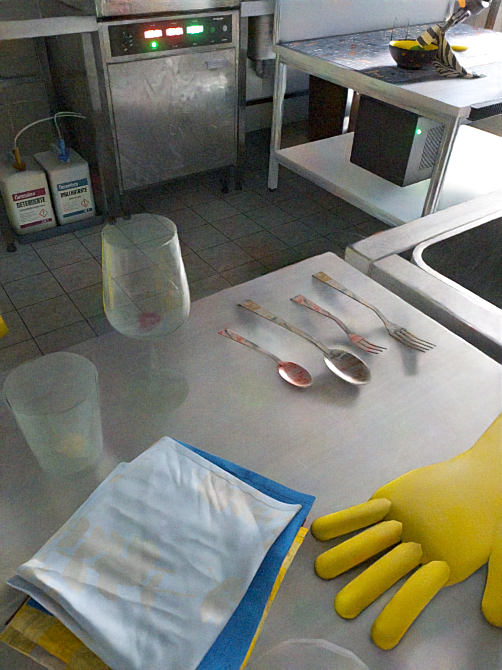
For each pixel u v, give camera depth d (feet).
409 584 1.327
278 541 1.372
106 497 1.477
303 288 2.359
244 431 1.732
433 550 1.394
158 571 1.316
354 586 1.322
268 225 8.672
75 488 1.553
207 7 7.424
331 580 1.368
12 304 6.878
